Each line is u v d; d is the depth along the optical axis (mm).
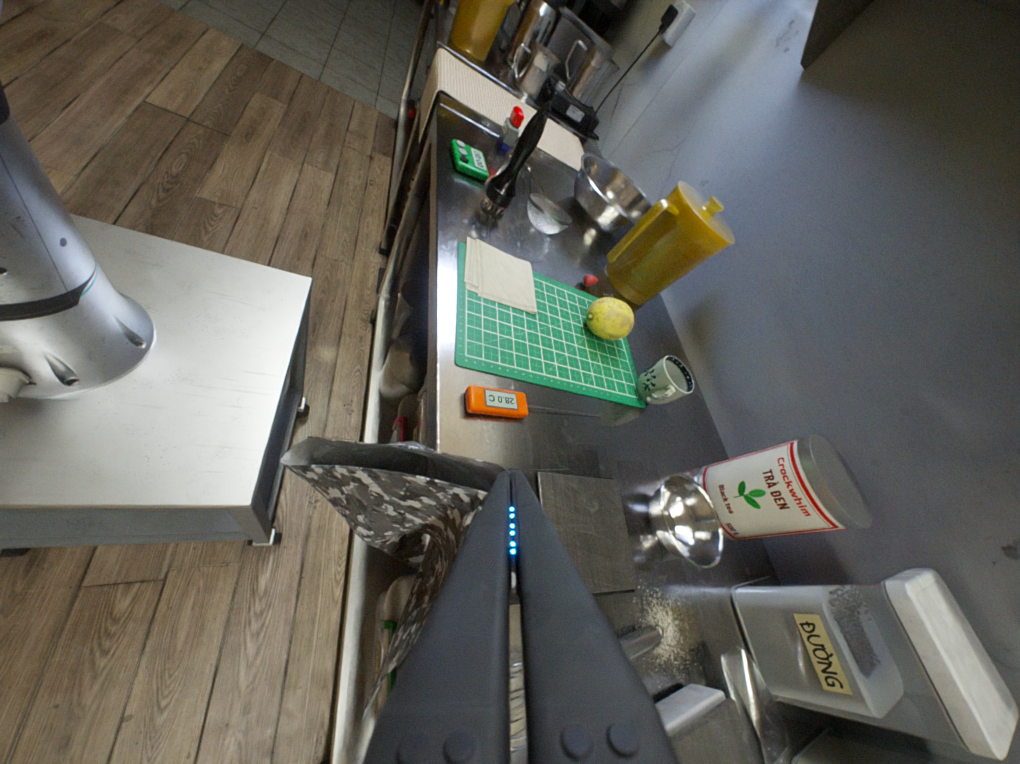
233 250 1171
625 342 661
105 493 352
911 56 529
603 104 1239
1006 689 350
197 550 790
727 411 694
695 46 910
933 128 497
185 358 443
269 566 841
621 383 591
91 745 603
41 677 609
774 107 704
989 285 432
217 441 420
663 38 977
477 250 553
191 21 1582
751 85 756
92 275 330
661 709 335
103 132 1131
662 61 1010
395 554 305
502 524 119
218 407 437
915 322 484
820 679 387
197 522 657
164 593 734
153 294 459
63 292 306
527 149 545
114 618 683
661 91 995
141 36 1395
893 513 474
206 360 455
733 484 516
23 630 622
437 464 282
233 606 777
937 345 463
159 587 734
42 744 578
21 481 327
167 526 633
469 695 58
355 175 1655
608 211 766
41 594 651
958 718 301
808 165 634
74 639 647
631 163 1060
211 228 1168
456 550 184
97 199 1027
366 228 1530
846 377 541
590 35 1143
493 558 98
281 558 860
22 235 256
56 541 568
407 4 3048
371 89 2086
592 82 1095
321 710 770
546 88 1125
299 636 810
